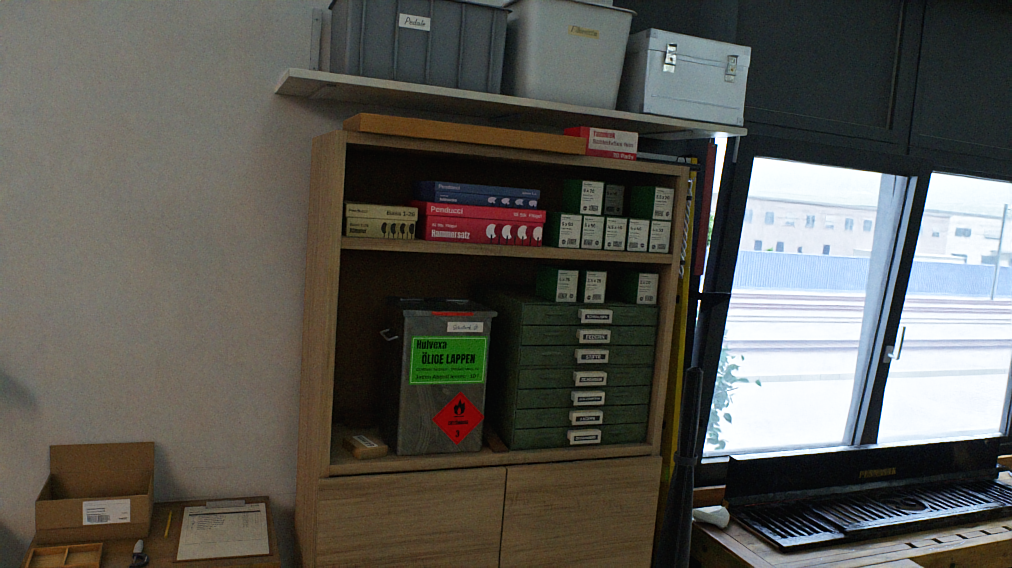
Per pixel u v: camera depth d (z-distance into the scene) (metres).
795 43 2.651
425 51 1.788
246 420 2.080
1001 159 3.099
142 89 1.871
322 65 2.026
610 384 1.961
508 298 1.922
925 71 2.868
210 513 1.970
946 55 2.937
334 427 1.948
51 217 1.834
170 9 1.869
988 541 2.315
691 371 2.087
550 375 1.888
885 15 2.790
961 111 3.010
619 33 1.925
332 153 1.617
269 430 2.108
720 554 2.185
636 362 1.982
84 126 1.833
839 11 2.706
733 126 2.098
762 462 2.431
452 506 1.790
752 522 2.295
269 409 2.100
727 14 2.480
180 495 2.041
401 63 1.772
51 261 1.847
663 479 2.357
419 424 1.783
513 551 1.869
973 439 2.821
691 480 2.117
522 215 1.792
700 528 2.279
